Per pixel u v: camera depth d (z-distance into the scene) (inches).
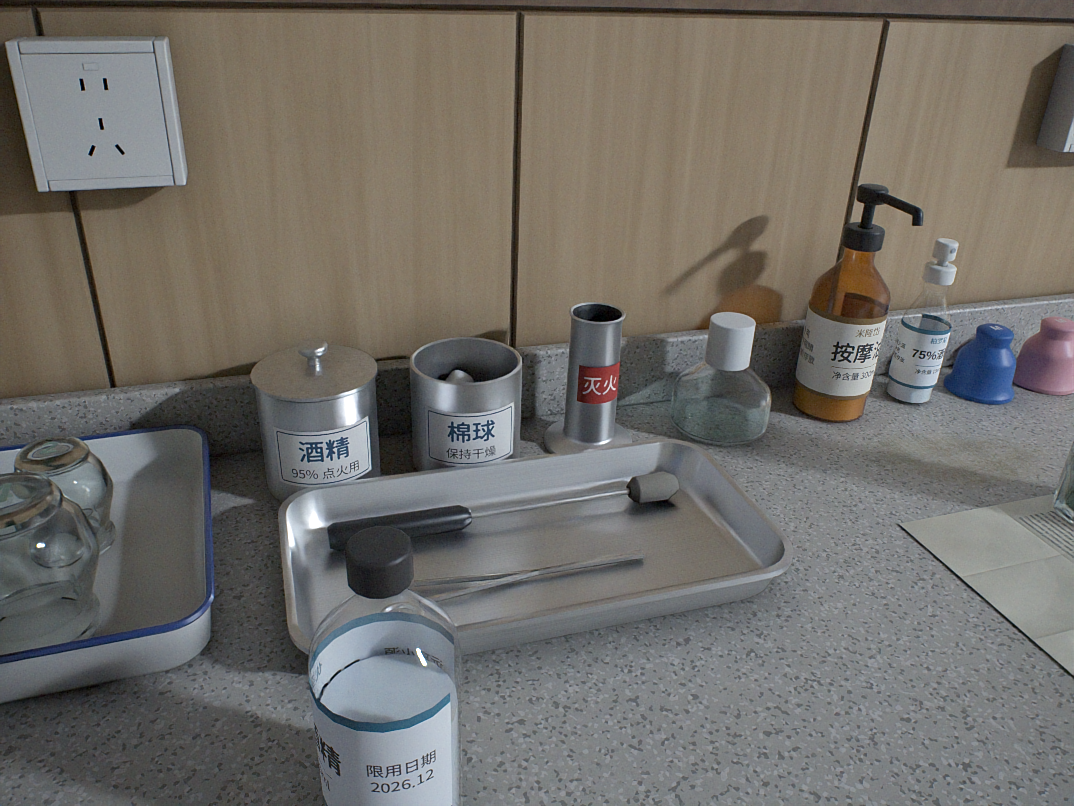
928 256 31.00
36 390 23.71
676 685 18.06
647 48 24.52
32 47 19.12
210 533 19.85
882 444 27.38
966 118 28.82
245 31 21.30
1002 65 28.31
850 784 15.99
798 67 26.17
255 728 16.72
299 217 23.75
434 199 24.66
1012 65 28.42
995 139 29.57
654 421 28.27
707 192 27.17
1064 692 18.17
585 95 24.60
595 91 24.64
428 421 23.59
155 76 20.14
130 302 23.42
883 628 19.79
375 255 24.88
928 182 29.54
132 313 23.56
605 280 27.50
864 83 27.09
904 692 18.06
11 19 19.74
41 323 22.96
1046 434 28.30
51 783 15.44
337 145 23.19
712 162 26.75
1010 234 31.70
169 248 23.09
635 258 27.47
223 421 25.02
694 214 27.39
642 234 27.16
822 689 18.08
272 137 22.61
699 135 26.21
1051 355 30.62
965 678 18.46
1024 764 16.48
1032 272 32.89
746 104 26.21
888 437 27.80
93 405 23.67
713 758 16.43
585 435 25.94
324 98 22.56
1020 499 24.78
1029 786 16.03
